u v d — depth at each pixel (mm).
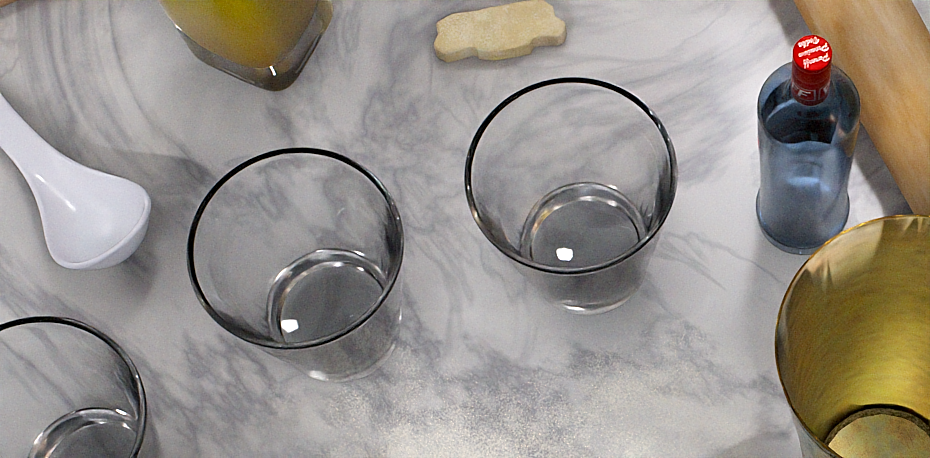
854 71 880
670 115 911
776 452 868
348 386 872
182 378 872
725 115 912
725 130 910
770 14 926
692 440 868
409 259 889
